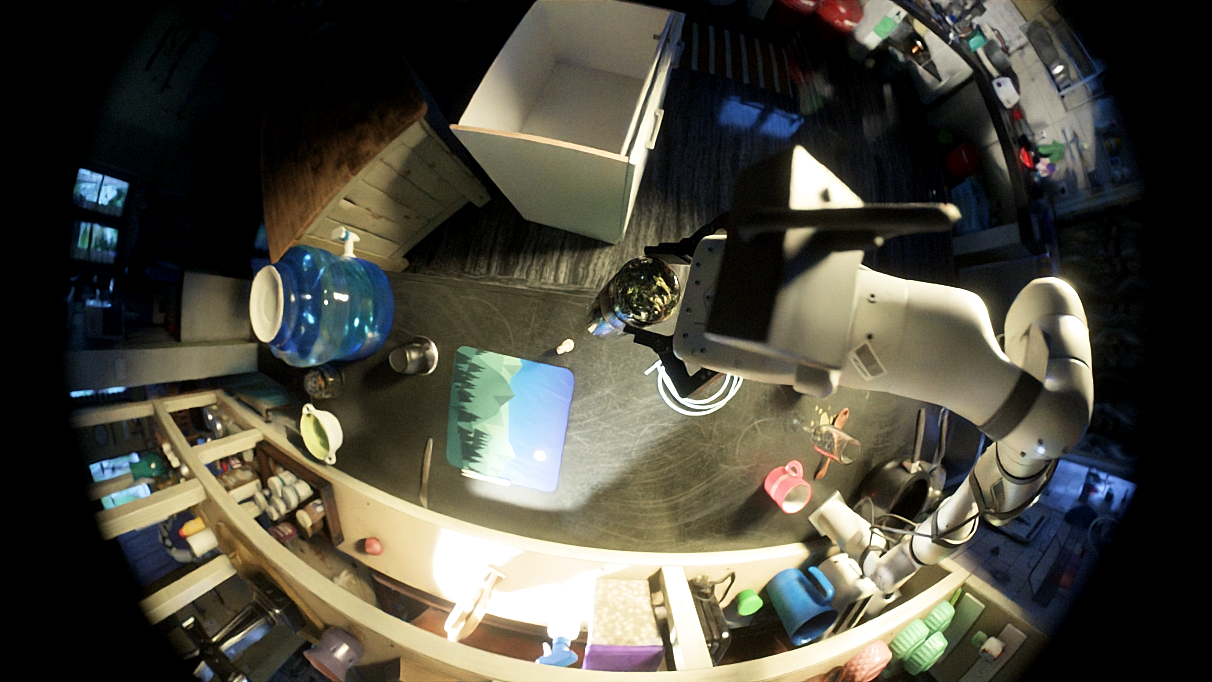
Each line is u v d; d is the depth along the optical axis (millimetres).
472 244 1484
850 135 1519
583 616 576
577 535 636
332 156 699
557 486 640
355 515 582
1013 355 77
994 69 649
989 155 1218
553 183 918
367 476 636
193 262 1479
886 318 129
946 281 1489
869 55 1473
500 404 645
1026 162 663
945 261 1495
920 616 227
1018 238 814
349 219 893
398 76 708
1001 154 1067
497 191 1494
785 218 77
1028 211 686
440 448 642
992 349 78
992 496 131
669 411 647
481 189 1353
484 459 640
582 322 653
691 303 236
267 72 1562
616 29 816
